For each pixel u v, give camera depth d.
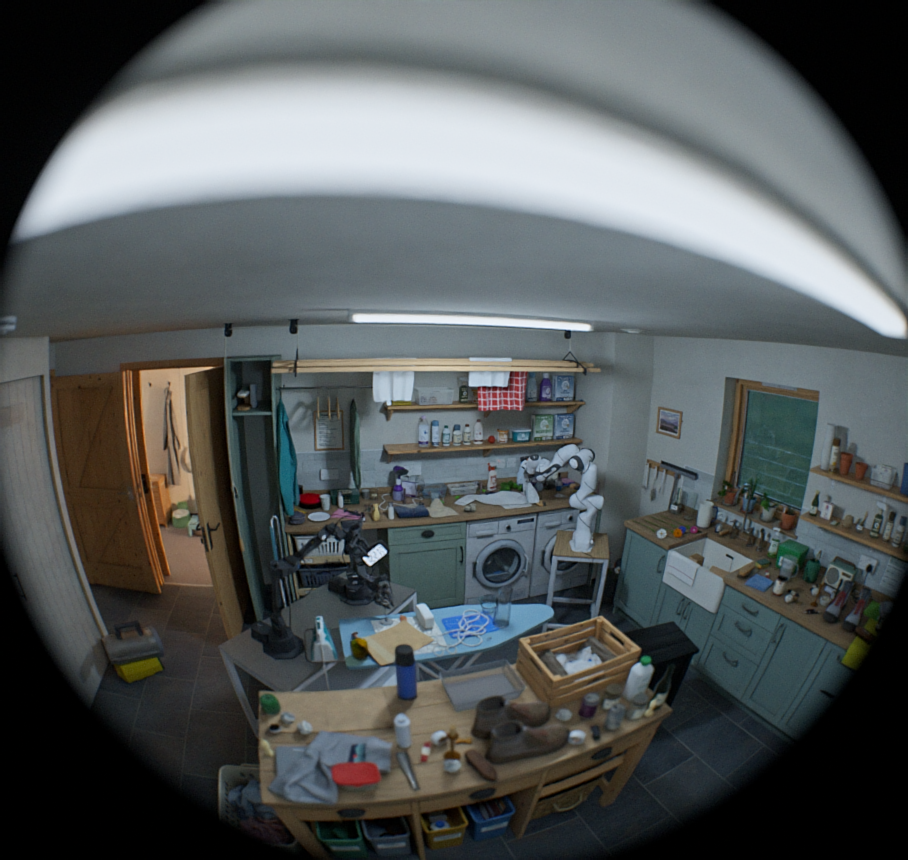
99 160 0.114
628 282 0.824
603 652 1.560
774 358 2.402
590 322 2.159
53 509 1.716
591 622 1.700
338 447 3.563
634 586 3.067
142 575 2.954
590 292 1.043
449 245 0.593
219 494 2.847
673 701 2.106
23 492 1.380
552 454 4.202
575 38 0.126
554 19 0.115
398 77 0.147
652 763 1.594
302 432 3.460
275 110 0.137
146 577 2.967
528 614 2.012
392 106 0.153
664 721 1.936
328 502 3.266
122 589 2.898
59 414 2.566
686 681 2.279
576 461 2.930
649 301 1.111
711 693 2.076
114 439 2.788
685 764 1.504
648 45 0.119
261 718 1.163
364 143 0.160
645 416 3.740
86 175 0.117
